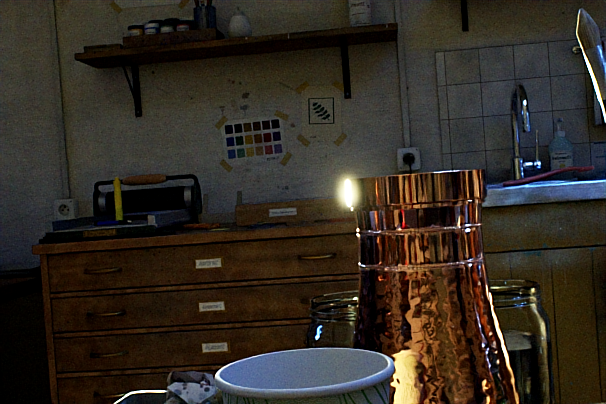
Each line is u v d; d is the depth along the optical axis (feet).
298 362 1.274
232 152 8.575
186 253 6.709
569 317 6.418
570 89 8.180
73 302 6.821
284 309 6.637
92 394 6.825
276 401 1.037
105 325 6.797
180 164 8.641
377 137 8.419
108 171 8.725
